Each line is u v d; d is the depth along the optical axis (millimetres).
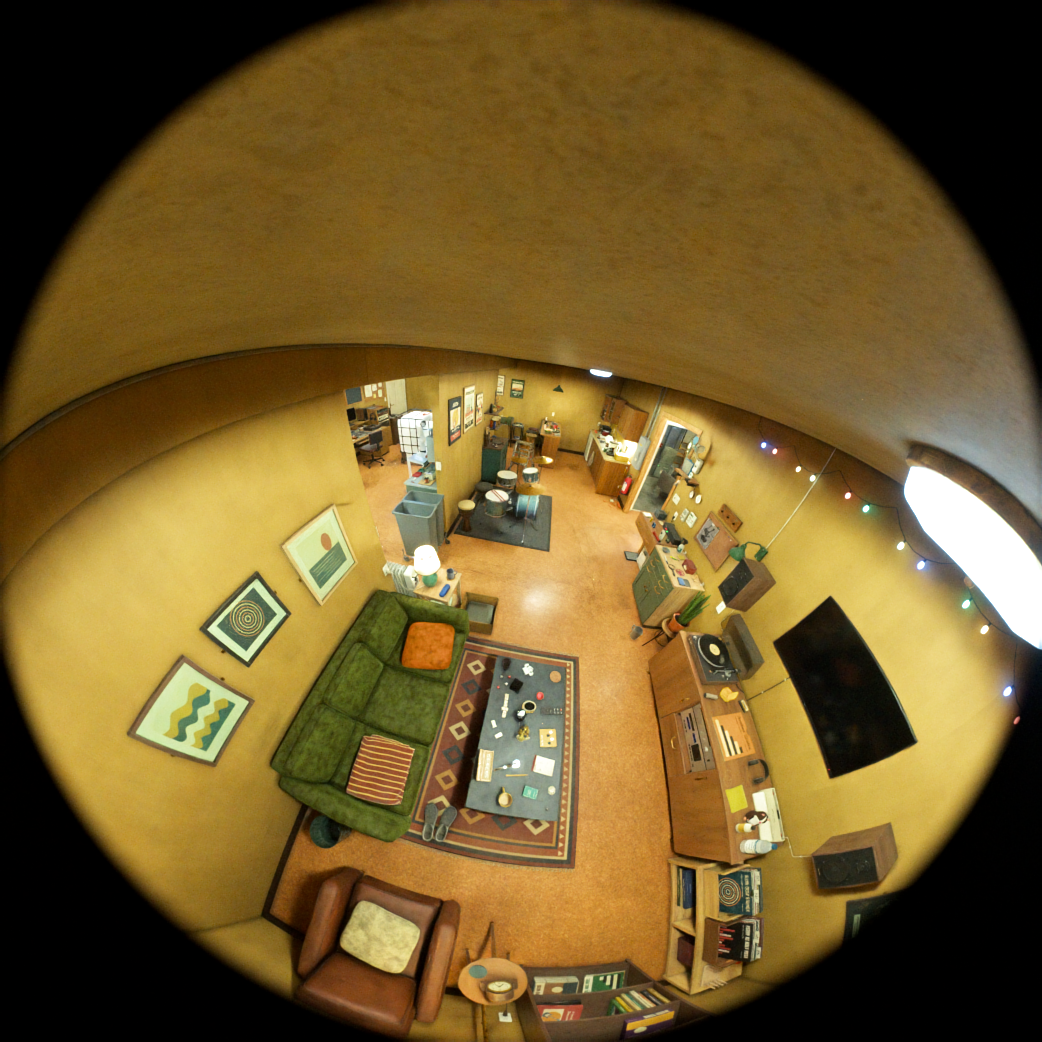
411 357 1731
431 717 1487
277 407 841
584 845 1080
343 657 1413
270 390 757
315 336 532
